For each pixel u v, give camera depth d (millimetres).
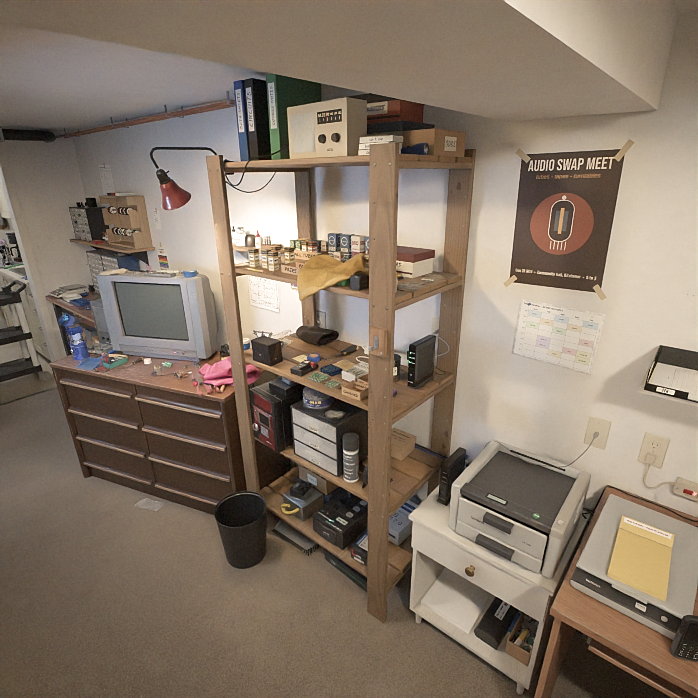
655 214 1244
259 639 1794
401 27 504
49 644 1776
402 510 2093
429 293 1484
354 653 1737
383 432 1510
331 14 461
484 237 1592
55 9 429
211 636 1807
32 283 3637
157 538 2308
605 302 1396
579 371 1509
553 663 1288
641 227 1275
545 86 854
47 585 2040
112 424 2503
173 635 1812
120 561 2169
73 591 2010
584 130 1296
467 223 1577
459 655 1723
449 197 1592
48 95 2041
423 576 1819
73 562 2164
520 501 1417
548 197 1412
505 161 1467
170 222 2978
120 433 2505
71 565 2147
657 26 951
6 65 1491
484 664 1688
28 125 3108
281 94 1598
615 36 732
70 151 3607
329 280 1489
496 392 1747
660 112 1170
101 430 2565
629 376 1414
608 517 1331
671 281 1266
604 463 1549
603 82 816
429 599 1837
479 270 1642
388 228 1251
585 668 1665
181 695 1597
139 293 2398
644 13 842
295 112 1431
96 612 1911
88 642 1784
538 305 1537
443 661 1702
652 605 1071
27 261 3554
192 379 2228
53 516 2464
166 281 2316
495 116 1297
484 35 536
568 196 1374
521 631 1688
